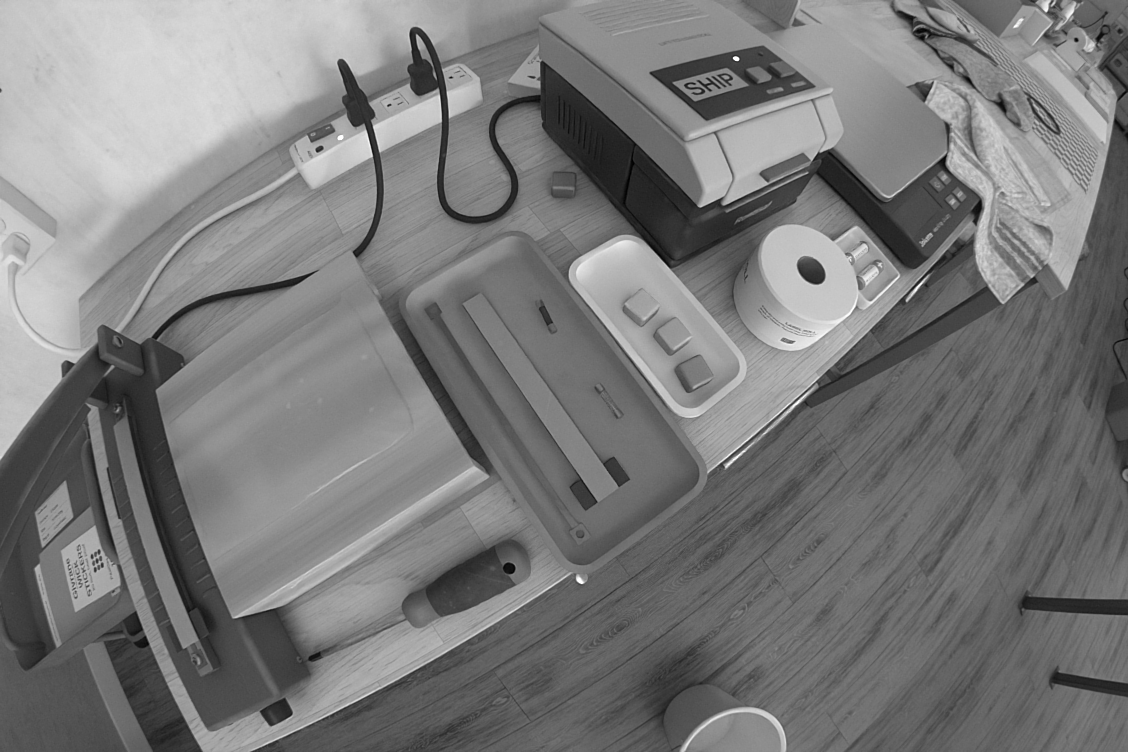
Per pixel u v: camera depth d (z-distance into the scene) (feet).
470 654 3.490
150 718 2.981
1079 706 2.769
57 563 1.422
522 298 1.253
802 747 3.132
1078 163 1.772
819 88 0.964
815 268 1.105
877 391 4.283
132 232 1.302
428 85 1.369
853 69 1.504
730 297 1.269
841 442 4.105
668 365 1.194
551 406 1.128
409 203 1.370
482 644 3.523
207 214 1.386
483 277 1.274
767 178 0.980
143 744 2.787
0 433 1.288
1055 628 3.242
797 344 1.160
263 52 1.139
